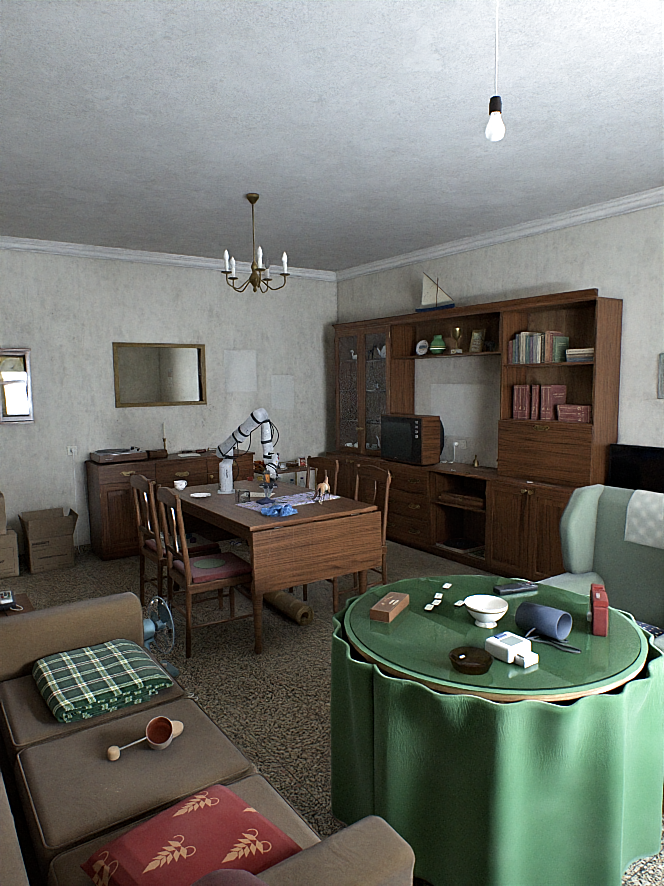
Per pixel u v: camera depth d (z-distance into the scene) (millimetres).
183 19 2016
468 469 5152
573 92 2570
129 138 2999
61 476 5416
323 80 2443
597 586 1996
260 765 2462
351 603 2289
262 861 1299
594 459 4164
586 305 4361
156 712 2072
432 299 5478
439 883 1710
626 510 2761
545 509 4319
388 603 2082
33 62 2273
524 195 4025
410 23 2056
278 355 6574
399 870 1183
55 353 5306
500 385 4751
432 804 1699
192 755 1831
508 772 1537
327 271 6738
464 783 1609
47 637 2403
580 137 3057
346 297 6807
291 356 6667
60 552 5083
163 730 1901
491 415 5237
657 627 2510
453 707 1586
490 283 5144
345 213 4410
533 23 2064
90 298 5434
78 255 5337
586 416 4231
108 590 4559
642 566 2698
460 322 5432
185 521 4629
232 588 3940
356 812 1926
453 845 1658
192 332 6001
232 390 6298
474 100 2635
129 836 1374
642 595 2696
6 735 2001
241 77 2409
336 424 6575
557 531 4251
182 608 4179
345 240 5268
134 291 5649
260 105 2658
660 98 2634
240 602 4279
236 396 6329
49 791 1676
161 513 3644
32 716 2055
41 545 4997
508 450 4709
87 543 5592
